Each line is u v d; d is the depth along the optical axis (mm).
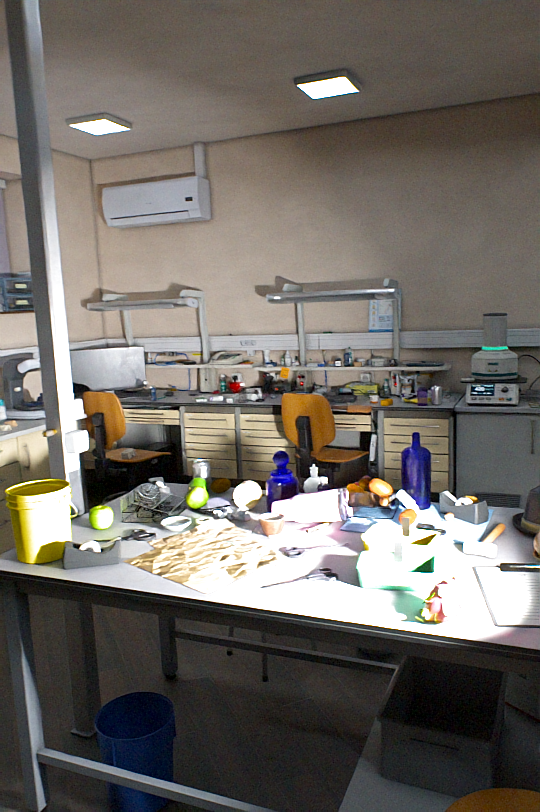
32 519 1813
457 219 4391
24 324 4743
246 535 1980
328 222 4723
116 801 1968
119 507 2336
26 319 4761
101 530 2100
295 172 4756
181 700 2537
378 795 1698
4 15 2713
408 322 4621
